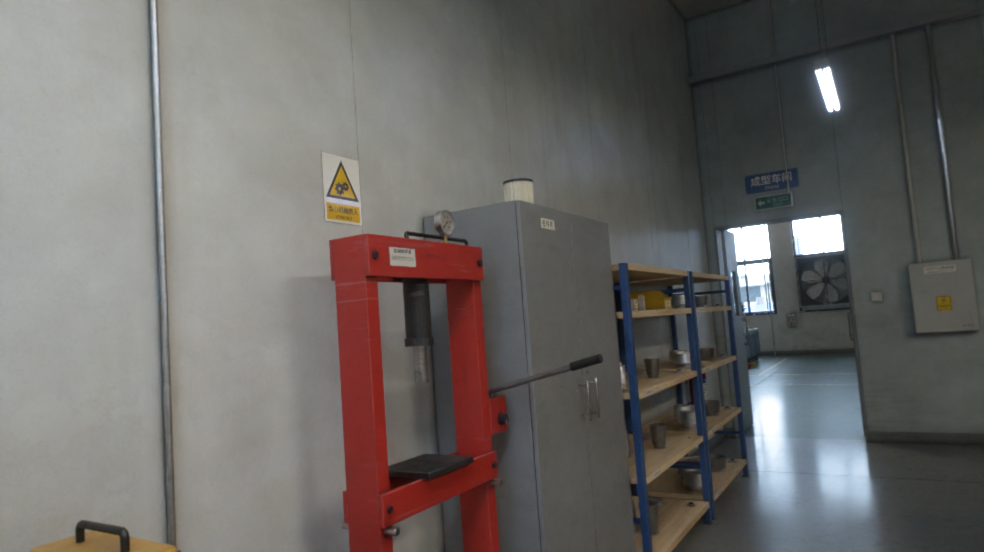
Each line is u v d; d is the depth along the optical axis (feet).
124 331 5.202
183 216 5.743
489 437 7.448
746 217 21.935
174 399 5.504
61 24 5.024
